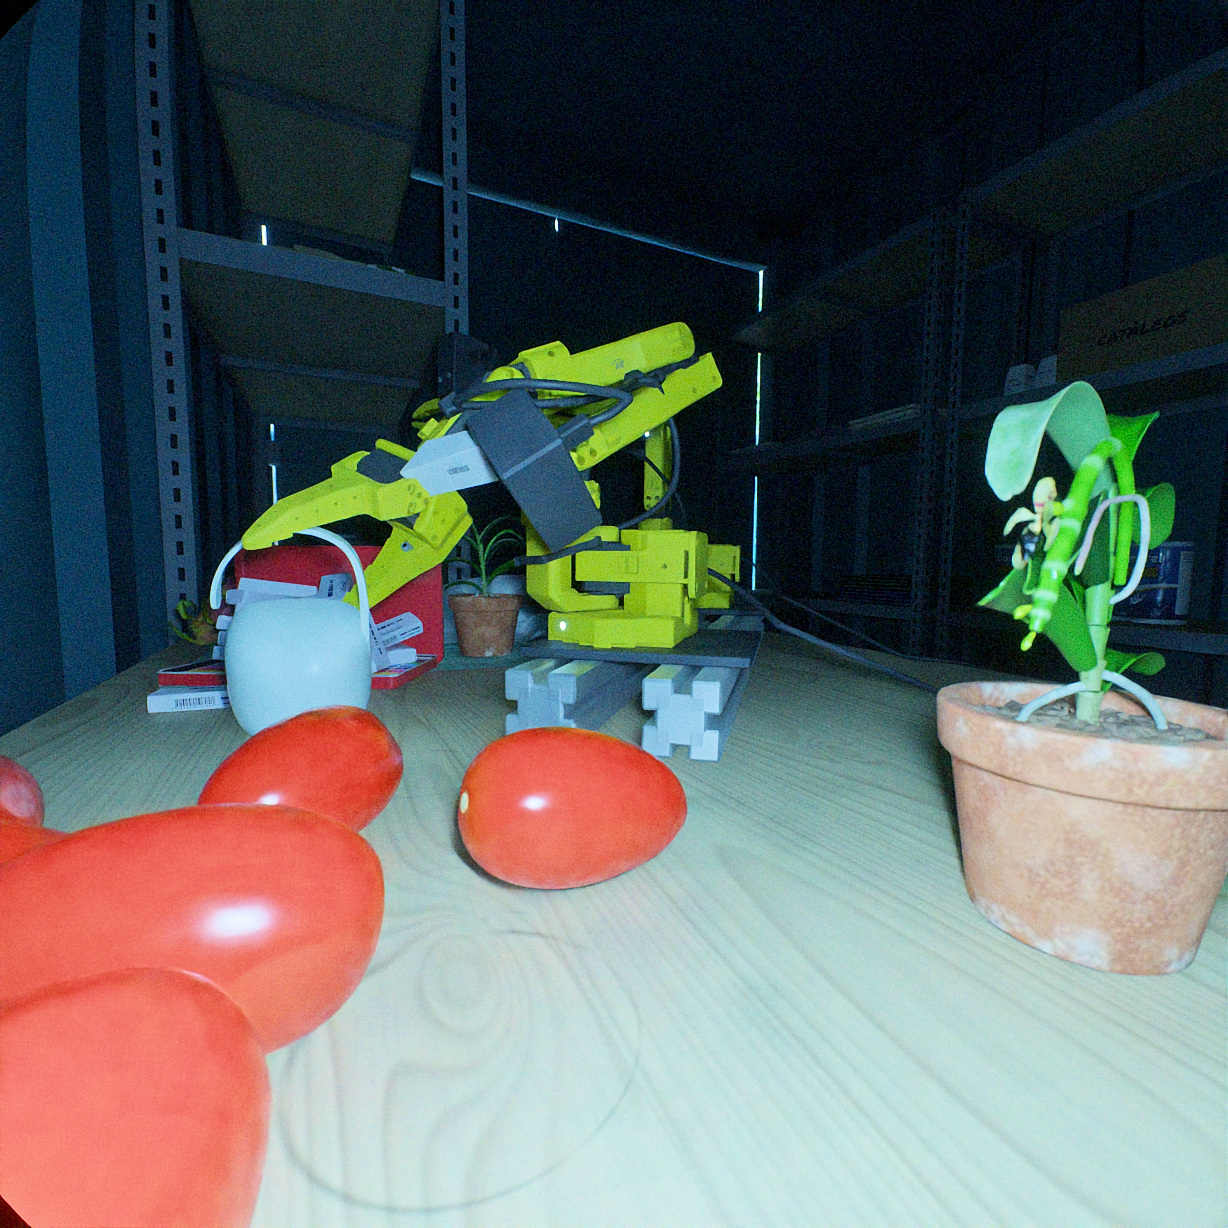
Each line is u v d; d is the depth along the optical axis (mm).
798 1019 131
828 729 363
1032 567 129
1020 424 140
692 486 3108
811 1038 126
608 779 170
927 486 1870
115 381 748
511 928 163
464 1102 110
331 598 470
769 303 3132
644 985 141
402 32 1213
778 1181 97
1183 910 140
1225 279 1280
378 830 221
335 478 311
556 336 2742
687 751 319
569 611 396
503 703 420
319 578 556
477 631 600
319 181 1696
